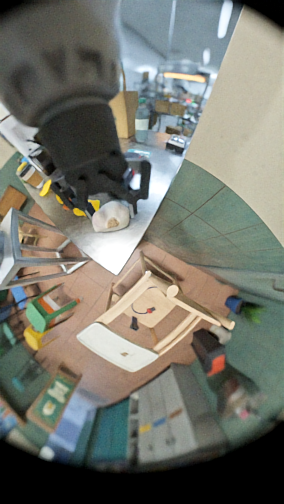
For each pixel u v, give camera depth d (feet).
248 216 0.360
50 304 1.801
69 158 0.172
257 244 0.405
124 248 0.609
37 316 1.176
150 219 0.654
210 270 2.200
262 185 0.177
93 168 0.286
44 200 0.797
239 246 0.630
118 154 0.257
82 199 0.390
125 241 0.622
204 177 0.442
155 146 1.106
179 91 7.586
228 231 0.631
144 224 0.646
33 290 3.073
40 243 3.918
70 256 3.660
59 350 1.780
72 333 2.366
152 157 0.857
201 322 2.246
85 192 0.362
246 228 0.431
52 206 0.755
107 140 0.180
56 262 1.592
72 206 0.445
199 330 2.033
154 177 0.763
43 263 1.223
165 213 1.171
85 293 3.154
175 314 2.627
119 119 0.886
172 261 3.386
